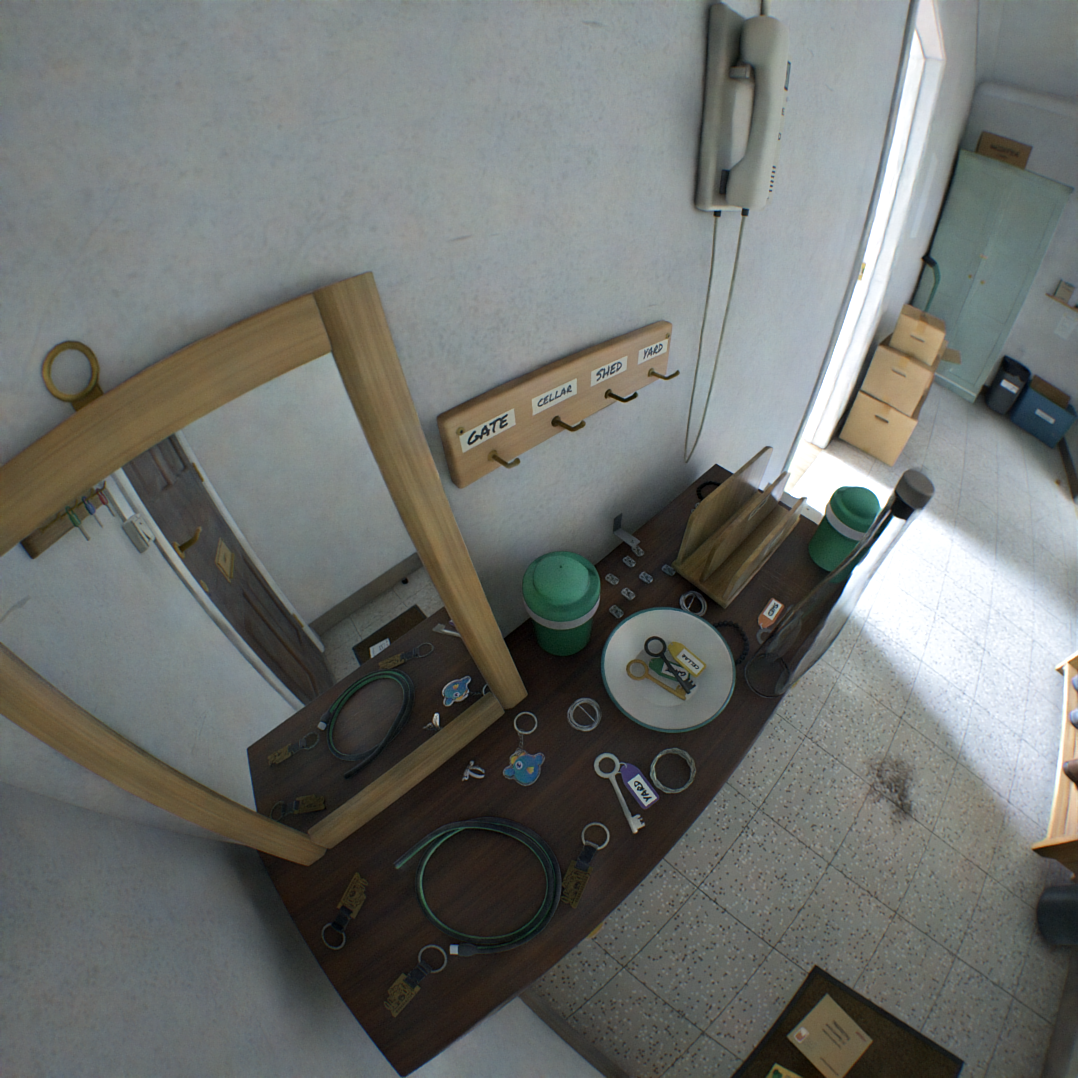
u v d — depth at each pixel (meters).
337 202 0.177
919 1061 0.415
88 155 0.077
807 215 0.570
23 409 0.106
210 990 0.173
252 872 0.365
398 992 0.255
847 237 0.779
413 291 0.244
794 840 0.952
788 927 0.781
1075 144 1.206
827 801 1.016
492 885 0.344
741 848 0.959
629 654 0.517
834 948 0.711
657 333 0.433
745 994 0.669
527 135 0.221
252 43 0.093
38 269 0.086
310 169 0.155
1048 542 1.667
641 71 0.232
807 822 0.983
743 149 0.338
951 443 2.326
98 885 0.159
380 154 0.174
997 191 1.704
